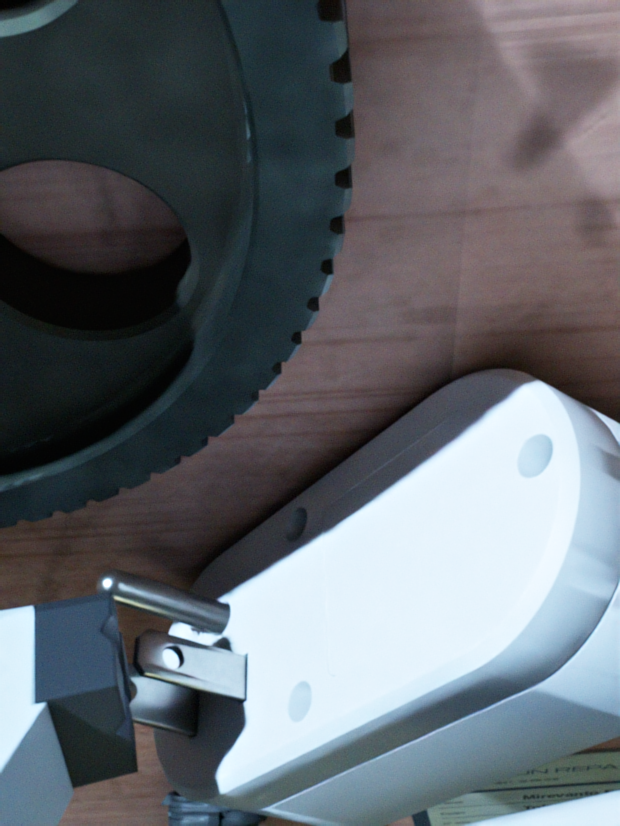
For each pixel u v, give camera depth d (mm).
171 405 107
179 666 135
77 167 101
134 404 113
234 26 73
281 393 130
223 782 136
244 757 133
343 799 140
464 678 108
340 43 74
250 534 153
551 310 119
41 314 106
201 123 86
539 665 107
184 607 146
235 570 153
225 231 95
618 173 103
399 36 90
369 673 118
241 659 141
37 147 87
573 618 104
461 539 113
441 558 115
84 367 110
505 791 258
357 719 118
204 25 79
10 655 120
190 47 80
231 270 98
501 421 115
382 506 128
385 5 88
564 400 112
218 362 102
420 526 120
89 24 78
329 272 93
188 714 146
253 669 139
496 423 115
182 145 87
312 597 133
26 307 105
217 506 151
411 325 120
